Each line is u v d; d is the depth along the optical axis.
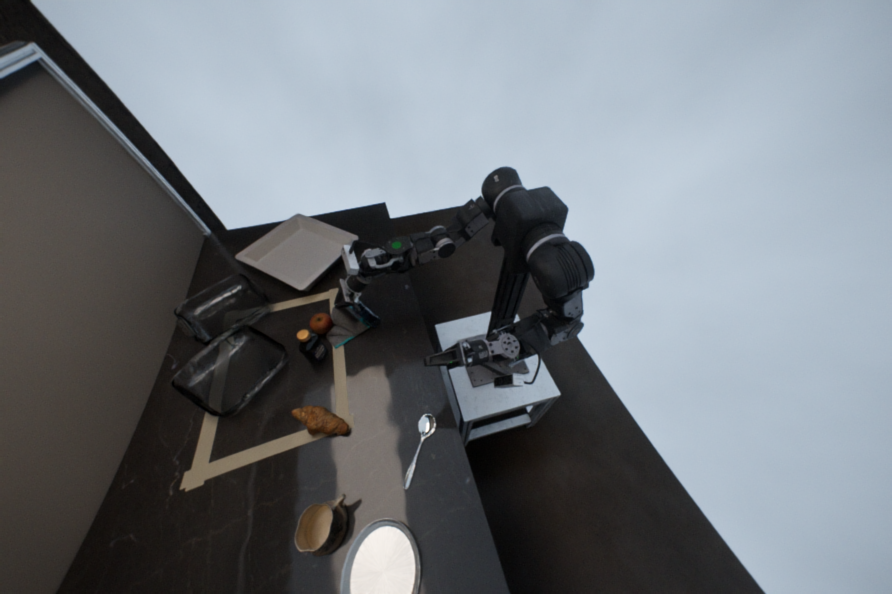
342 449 0.745
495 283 2.131
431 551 0.625
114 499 0.719
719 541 1.271
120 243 0.898
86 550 0.673
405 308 1.013
